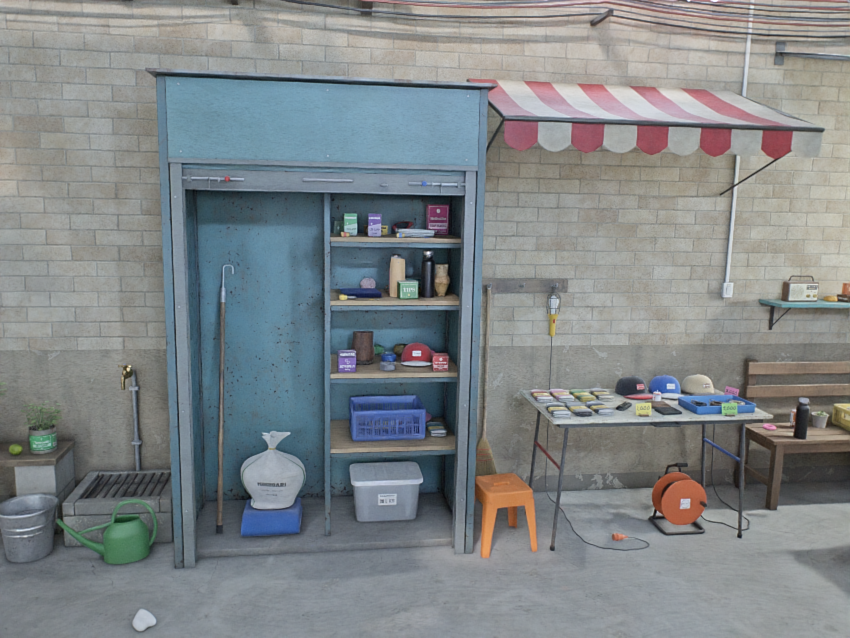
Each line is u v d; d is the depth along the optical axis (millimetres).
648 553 3716
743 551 3758
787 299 4354
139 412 4049
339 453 3692
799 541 3886
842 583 3454
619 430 4495
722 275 4422
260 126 3182
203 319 3986
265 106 3171
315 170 3277
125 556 3495
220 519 3757
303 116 3201
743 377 4558
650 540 3862
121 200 3850
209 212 3896
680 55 4156
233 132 3170
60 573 3400
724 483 4665
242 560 3558
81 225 3841
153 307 3965
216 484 4151
